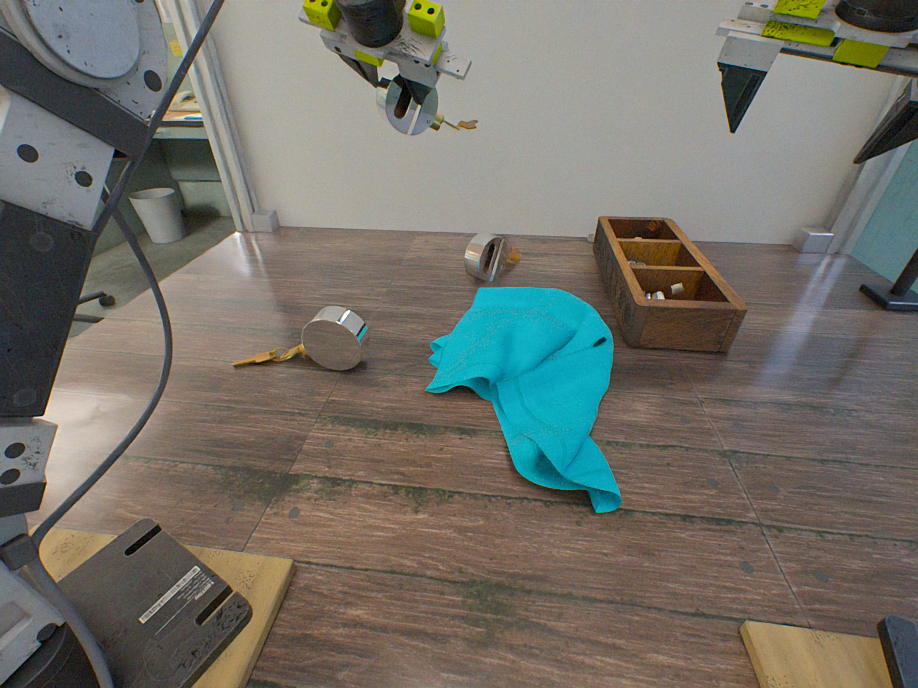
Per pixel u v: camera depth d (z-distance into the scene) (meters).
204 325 0.600
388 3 0.394
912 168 0.858
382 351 0.543
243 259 0.786
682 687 0.257
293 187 0.877
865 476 0.378
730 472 0.384
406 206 0.867
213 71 0.760
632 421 0.437
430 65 0.439
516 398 0.446
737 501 0.360
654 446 0.410
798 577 0.308
